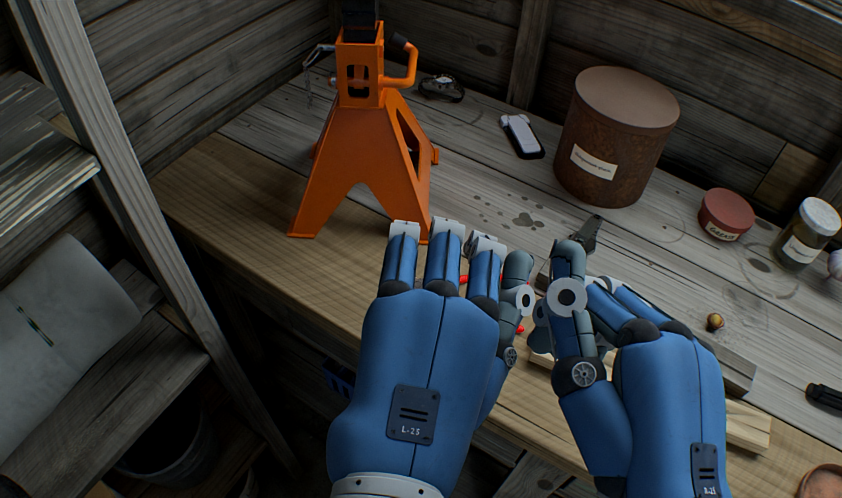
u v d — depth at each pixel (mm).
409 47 687
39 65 533
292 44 1005
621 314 340
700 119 798
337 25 1052
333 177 678
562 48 860
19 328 530
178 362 691
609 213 778
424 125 897
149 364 685
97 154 411
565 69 888
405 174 674
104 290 600
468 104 945
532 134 872
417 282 667
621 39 791
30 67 546
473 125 903
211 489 937
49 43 322
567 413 325
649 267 712
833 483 497
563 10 813
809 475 497
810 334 643
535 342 421
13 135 427
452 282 408
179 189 774
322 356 1283
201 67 828
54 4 310
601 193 762
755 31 652
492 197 787
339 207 760
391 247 438
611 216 774
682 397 304
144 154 813
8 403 508
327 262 694
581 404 316
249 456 989
